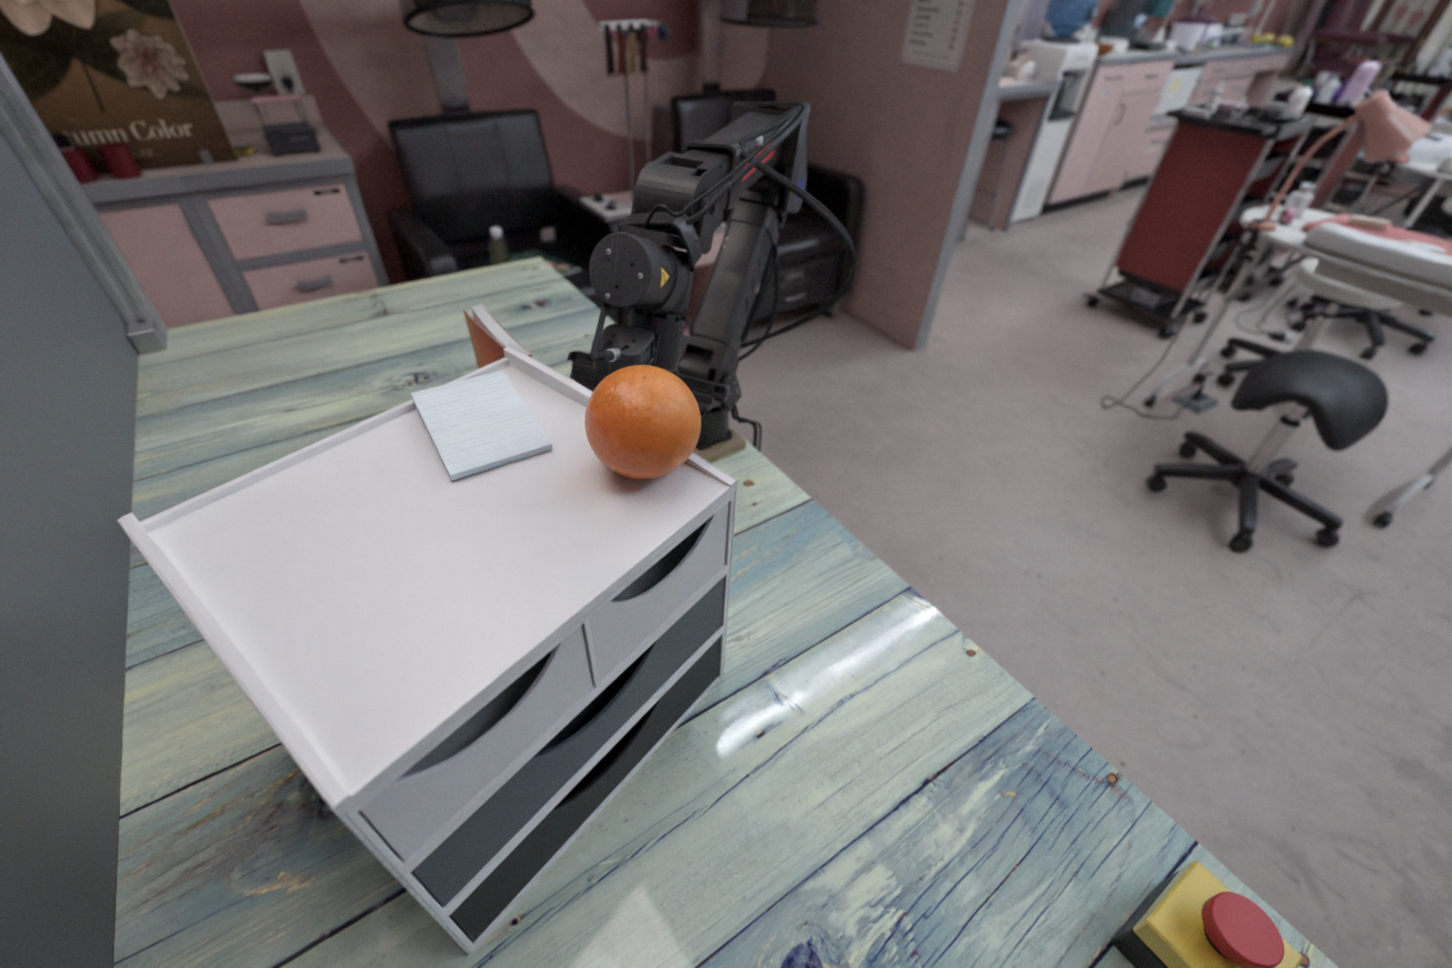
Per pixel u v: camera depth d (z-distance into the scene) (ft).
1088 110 12.346
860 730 1.841
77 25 4.800
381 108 7.156
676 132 8.300
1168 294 9.440
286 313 3.677
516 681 1.319
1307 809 4.289
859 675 1.979
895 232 8.506
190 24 5.980
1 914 1.155
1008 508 6.511
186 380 3.111
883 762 1.771
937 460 7.083
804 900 1.509
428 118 6.699
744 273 2.488
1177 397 8.226
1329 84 9.187
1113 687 4.956
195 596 1.087
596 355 1.638
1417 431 7.854
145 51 5.067
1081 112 12.304
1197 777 4.432
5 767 1.303
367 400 3.033
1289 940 1.480
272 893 1.483
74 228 2.967
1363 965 3.629
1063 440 7.456
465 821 1.159
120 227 5.424
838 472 6.863
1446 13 16.045
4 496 1.674
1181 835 1.650
